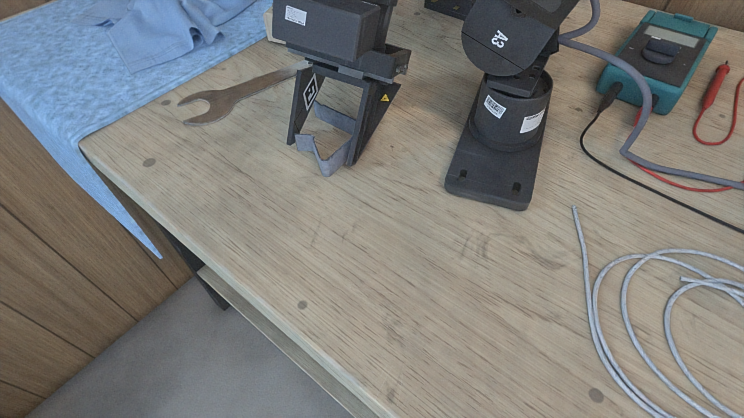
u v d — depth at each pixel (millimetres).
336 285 318
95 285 1072
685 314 296
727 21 541
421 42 539
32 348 1016
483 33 322
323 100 466
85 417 1090
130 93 477
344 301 309
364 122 378
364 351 285
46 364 1070
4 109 742
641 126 343
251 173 396
